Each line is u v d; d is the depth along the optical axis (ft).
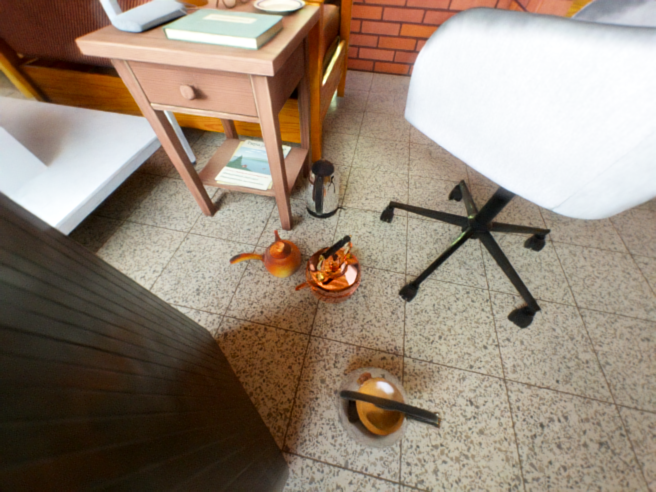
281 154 2.307
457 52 1.363
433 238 3.212
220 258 2.984
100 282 0.987
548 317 2.629
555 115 1.144
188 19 1.764
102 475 0.482
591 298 2.763
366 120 4.867
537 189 1.414
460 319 2.601
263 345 2.419
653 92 0.904
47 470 0.404
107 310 0.900
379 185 3.782
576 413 2.140
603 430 2.075
